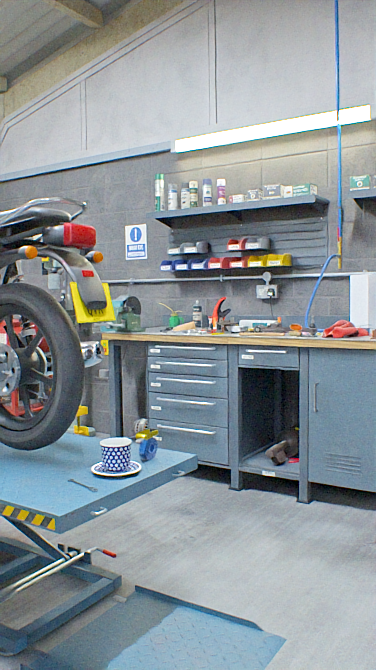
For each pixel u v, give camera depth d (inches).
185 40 161.36
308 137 143.72
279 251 149.73
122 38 172.86
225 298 149.31
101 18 176.14
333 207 141.59
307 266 145.86
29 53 192.33
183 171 164.68
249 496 126.77
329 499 123.84
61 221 75.09
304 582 87.78
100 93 179.43
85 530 109.14
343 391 115.77
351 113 134.59
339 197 138.48
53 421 74.62
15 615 79.26
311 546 100.59
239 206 144.30
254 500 124.21
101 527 110.54
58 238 70.81
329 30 138.96
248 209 151.18
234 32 152.91
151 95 168.98
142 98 170.82
